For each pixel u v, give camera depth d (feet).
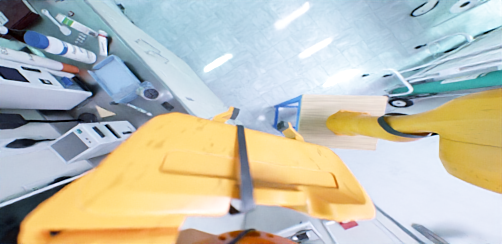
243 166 0.187
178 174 0.165
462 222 1.237
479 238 1.110
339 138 1.650
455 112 0.595
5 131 1.065
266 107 4.229
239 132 0.276
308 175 0.266
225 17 3.963
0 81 0.900
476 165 0.550
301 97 1.675
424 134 0.815
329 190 0.243
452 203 1.393
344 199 0.221
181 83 1.982
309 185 0.245
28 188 0.946
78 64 1.387
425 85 3.009
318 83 3.981
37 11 1.346
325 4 3.672
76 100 1.369
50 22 1.349
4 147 0.988
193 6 4.003
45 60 1.170
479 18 3.396
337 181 0.278
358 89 3.901
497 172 0.506
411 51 3.639
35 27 1.373
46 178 1.041
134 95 1.317
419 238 1.274
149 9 4.137
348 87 3.919
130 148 0.168
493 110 0.498
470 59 2.228
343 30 3.721
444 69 2.328
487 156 0.522
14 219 0.738
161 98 1.354
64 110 1.464
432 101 3.347
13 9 1.304
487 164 0.524
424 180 1.730
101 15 1.379
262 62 4.046
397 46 3.654
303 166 0.275
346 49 3.782
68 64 1.330
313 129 1.664
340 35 3.746
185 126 0.237
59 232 0.813
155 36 4.239
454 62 2.405
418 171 1.876
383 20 3.598
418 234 1.303
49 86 1.123
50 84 1.134
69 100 1.324
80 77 1.406
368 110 1.572
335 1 3.640
